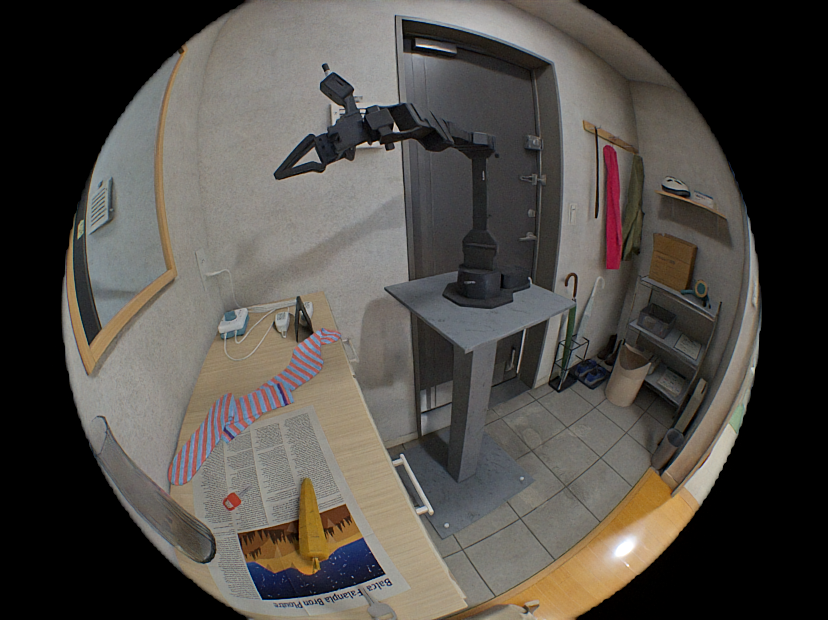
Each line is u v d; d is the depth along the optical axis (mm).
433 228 1201
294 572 180
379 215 938
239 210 744
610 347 1942
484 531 919
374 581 184
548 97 1027
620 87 1101
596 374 1750
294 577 174
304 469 321
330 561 203
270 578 163
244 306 865
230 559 168
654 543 460
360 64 683
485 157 634
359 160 835
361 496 289
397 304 1101
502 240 1371
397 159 880
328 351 593
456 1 618
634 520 705
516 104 1093
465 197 1201
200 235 667
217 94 537
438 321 676
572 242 1378
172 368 404
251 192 739
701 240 1101
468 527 949
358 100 724
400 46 684
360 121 338
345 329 1055
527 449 1310
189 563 119
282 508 261
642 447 1100
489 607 548
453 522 971
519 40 793
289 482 299
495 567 741
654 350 1685
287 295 917
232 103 581
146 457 219
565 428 1396
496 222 1316
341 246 929
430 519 995
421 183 1099
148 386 299
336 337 637
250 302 870
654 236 1301
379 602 158
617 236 1361
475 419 987
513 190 1282
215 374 509
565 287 1489
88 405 110
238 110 603
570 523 851
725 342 960
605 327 1923
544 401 1626
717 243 947
